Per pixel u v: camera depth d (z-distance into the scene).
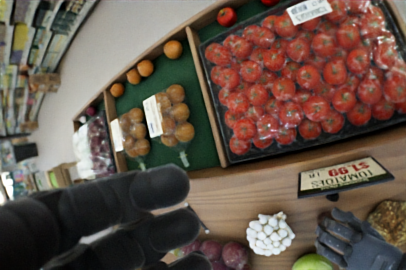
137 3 1.704
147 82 0.764
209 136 0.614
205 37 0.596
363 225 0.203
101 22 2.103
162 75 0.713
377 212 0.245
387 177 0.175
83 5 2.005
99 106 1.021
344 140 0.388
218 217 0.452
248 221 0.408
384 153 0.240
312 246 0.333
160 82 0.721
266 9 0.474
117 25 1.925
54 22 2.045
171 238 0.057
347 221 0.219
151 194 0.052
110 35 2.021
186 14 1.430
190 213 0.064
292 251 0.359
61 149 3.742
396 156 0.228
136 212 0.051
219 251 0.424
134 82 0.754
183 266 0.056
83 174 1.084
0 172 9.048
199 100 0.626
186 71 0.648
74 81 2.754
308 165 0.321
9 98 3.250
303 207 0.336
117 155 0.856
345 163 0.277
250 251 0.419
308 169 0.322
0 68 2.246
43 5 1.703
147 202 0.052
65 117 3.231
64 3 1.932
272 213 0.374
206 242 0.452
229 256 0.387
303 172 0.321
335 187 0.220
